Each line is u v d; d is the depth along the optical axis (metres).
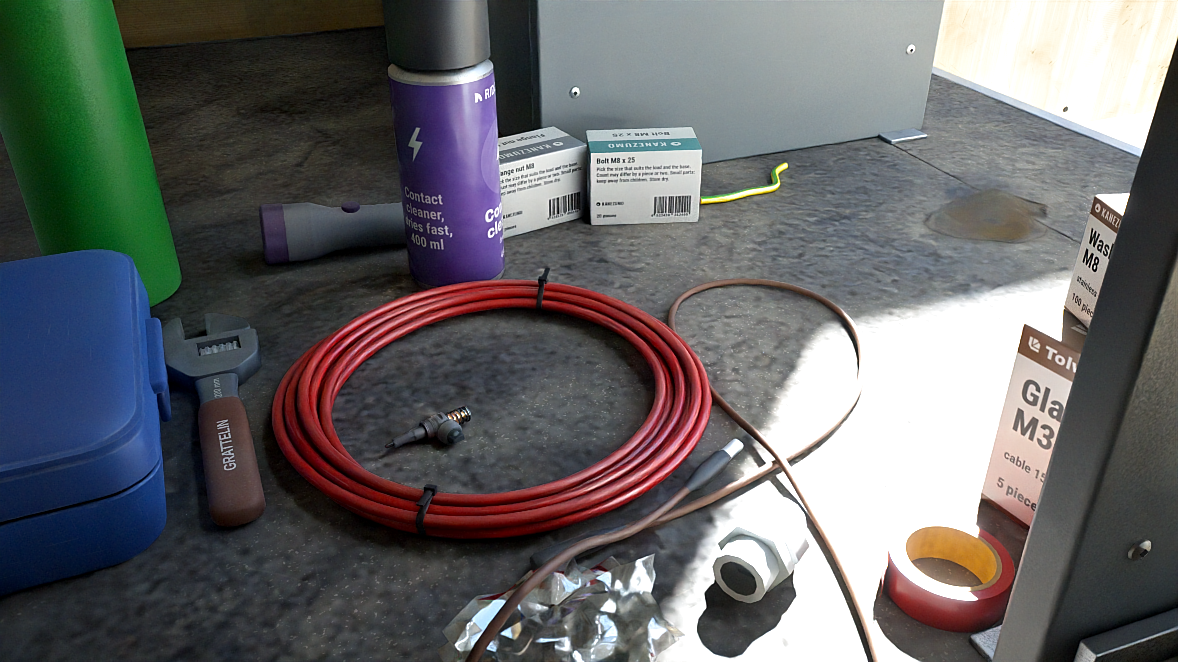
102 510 0.428
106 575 0.447
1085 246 0.426
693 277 0.689
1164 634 0.355
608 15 0.774
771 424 0.539
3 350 0.472
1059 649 0.357
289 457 0.496
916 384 0.572
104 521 0.431
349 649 0.408
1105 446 0.309
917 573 0.416
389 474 0.505
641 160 0.740
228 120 0.986
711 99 0.843
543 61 0.773
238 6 1.233
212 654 0.407
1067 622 0.350
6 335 0.484
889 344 0.610
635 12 0.781
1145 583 0.356
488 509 0.454
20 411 0.429
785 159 0.881
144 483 0.436
